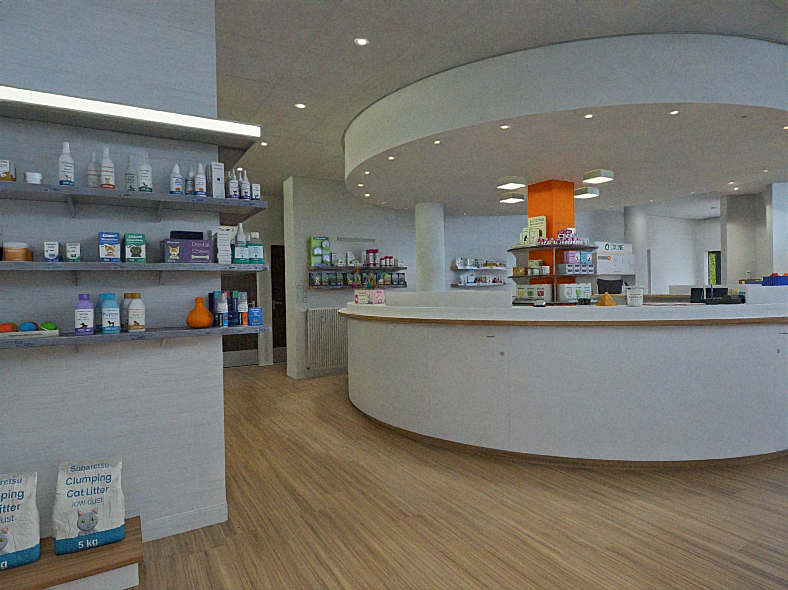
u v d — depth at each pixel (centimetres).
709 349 302.3
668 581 195.4
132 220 232.3
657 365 301.5
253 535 238.6
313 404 508.8
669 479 296.8
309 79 355.2
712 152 418.7
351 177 486.2
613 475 304.7
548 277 518.5
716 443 303.2
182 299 243.8
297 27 284.5
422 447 365.2
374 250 700.5
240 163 585.0
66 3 218.8
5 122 207.3
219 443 253.0
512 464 326.8
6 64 207.5
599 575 200.4
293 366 665.4
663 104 303.9
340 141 505.6
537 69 315.1
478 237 824.6
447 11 271.0
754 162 456.8
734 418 305.1
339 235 688.3
